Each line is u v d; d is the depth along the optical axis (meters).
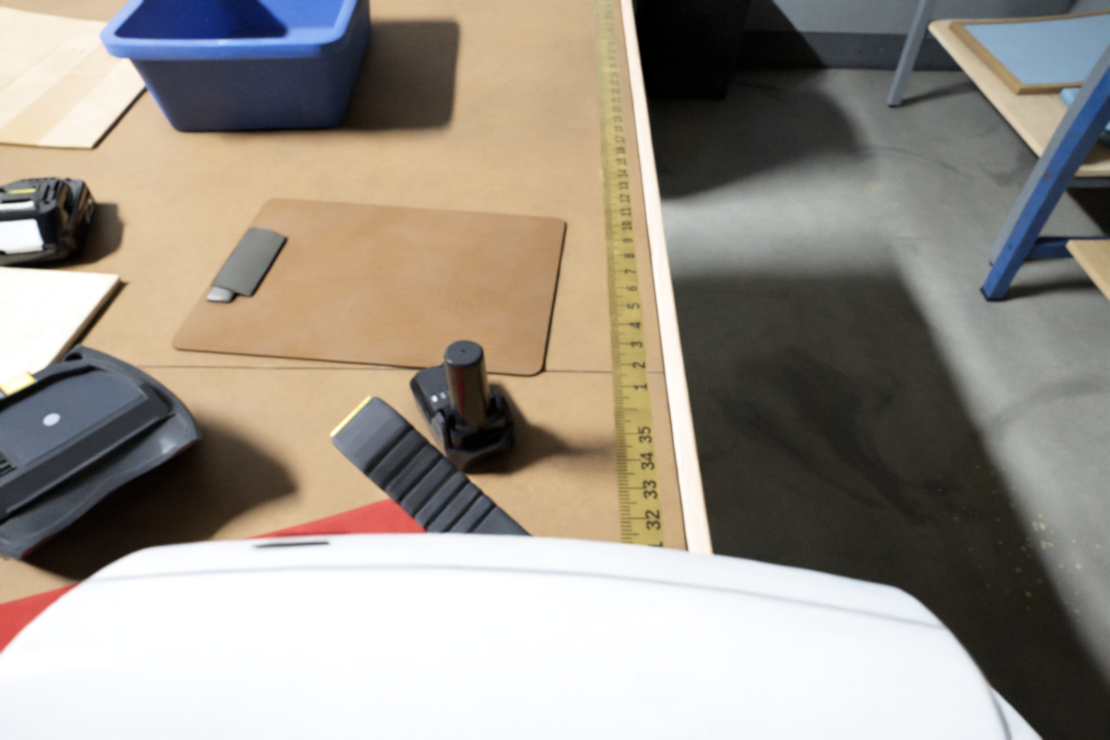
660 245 0.716
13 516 0.422
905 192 2.261
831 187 2.273
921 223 2.145
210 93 0.813
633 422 0.555
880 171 2.344
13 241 0.651
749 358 1.743
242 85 0.808
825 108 2.641
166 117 0.839
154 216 0.733
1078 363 1.749
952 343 1.790
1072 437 1.589
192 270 0.674
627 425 0.553
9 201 0.666
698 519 0.497
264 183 0.778
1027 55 2.208
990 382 1.700
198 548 0.053
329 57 0.796
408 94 0.926
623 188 0.783
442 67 0.983
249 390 0.572
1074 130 1.582
